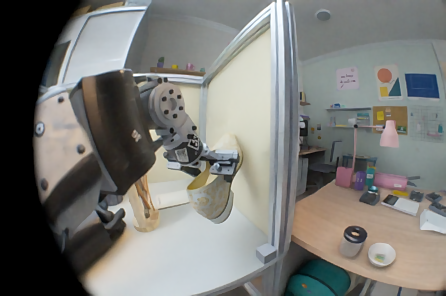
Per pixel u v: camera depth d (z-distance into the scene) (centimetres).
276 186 28.0
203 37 137.8
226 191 26.7
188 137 16.6
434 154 94.5
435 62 69.2
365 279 48.5
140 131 8.6
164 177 70.4
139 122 8.6
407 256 13.3
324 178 249.8
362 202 46.6
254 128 38.9
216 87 65.6
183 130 15.9
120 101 6.0
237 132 47.4
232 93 50.0
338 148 193.6
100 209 15.4
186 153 18.3
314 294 34.9
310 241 30.1
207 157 21.5
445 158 77.5
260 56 35.3
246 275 21.6
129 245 18.5
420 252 11.5
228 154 22.2
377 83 160.6
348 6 89.9
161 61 105.7
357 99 192.3
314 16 124.2
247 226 41.0
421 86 102.2
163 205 44.3
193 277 18.0
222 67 58.2
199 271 20.2
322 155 246.2
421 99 106.4
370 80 169.1
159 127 13.4
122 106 6.3
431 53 69.6
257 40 36.2
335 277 36.0
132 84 7.2
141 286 9.1
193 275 18.6
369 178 61.8
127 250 16.4
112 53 44.3
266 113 34.4
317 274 39.8
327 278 36.3
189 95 77.2
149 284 10.9
